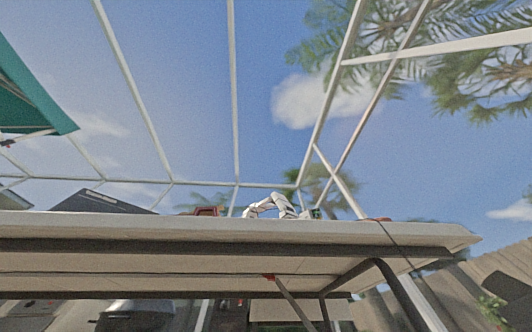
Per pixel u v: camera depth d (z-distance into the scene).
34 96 1.268
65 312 1.238
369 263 0.391
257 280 0.565
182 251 0.316
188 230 0.312
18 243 0.305
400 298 0.304
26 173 3.453
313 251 0.336
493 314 2.603
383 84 1.350
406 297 0.302
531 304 1.107
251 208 0.694
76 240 0.319
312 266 0.468
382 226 0.328
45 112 1.339
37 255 0.384
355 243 0.361
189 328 6.650
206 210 0.527
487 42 0.719
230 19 1.852
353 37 1.974
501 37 0.677
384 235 0.338
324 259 0.429
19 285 0.568
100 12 1.811
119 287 0.600
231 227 0.323
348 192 1.759
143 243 0.324
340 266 0.471
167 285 0.596
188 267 0.459
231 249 0.327
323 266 0.469
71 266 0.434
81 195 0.435
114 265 0.439
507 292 1.326
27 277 0.498
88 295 0.623
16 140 1.226
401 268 0.493
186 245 0.327
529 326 1.260
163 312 1.357
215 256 0.404
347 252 0.340
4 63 1.109
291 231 0.326
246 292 0.671
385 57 1.341
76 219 0.312
